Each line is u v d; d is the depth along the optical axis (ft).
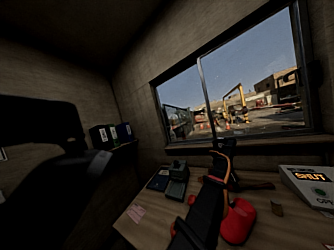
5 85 1.878
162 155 3.375
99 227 2.786
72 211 0.297
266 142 1.707
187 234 0.371
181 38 2.242
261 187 1.535
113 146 2.977
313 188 1.199
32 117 0.276
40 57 2.393
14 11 1.838
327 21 1.234
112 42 2.929
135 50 3.072
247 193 1.530
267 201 1.337
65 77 2.771
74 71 3.011
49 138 0.305
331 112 1.374
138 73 3.204
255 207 1.301
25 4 1.788
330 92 1.338
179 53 2.337
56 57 2.677
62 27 2.263
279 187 1.494
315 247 0.857
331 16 1.213
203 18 1.936
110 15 2.269
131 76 3.416
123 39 2.923
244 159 2.046
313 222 1.017
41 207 0.261
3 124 0.233
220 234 1.113
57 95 2.537
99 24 2.390
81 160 0.333
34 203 0.255
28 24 2.065
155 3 2.261
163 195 1.950
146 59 2.909
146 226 1.420
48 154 2.195
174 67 2.587
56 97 2.511
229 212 1.161
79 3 1.950
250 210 1.246
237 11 1.656
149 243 1.202
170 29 2.337
